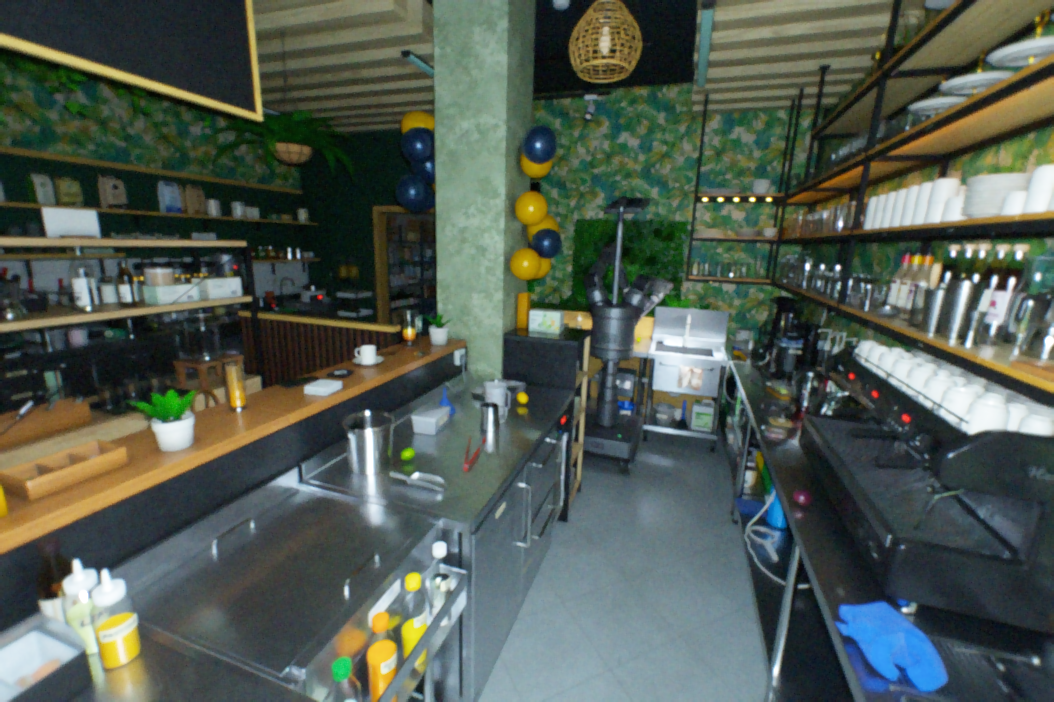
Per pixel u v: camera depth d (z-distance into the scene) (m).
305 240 6.142
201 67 1.479
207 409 1.600
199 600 1.095
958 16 1.466
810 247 4.104
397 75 3.421
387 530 1.368
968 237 1.750
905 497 1.350
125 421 2.132
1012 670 1.005
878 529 1.214
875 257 2.678
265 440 1.491
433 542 1.396
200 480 1.294
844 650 1.065
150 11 1.329
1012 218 1.091
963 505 1.311
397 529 1.374
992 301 1.432
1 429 1.769
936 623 1.147
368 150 5.553
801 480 1.842
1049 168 1.037
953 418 1.179
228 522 1.365
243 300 2.644
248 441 1.436
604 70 4.059
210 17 1.490
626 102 4.507
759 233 3.888
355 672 1.078
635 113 4.501
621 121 4.557
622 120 4.552
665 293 3.877
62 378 3.312
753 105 3.915
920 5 2.232
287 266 5.907
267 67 3.425
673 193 4.536
